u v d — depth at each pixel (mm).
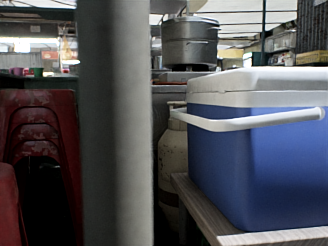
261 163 661
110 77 181
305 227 705
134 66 185
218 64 13476
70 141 1142
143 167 197
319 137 678
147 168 201
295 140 669
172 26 1607
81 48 186
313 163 684
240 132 661
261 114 647
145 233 203
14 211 604
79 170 1159
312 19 4072
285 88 649
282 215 687
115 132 185
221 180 778
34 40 5076
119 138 186
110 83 181
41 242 1258
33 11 4304
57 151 1141
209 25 1604
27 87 3044
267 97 643
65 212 1577
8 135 1093
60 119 1126
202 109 912
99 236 193
